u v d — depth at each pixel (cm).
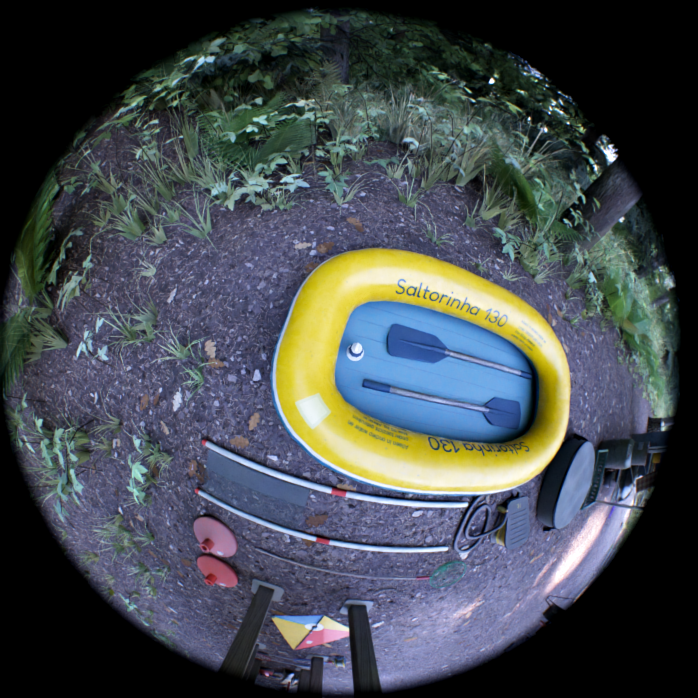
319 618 40.5
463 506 55.8
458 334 72.6
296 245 81.8
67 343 36.4
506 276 82.2
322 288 55.9
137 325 62.0
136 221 55.8
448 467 45.3
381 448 46.9
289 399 49.3
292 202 89.3
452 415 65.5
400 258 59.1
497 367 67.5
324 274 57.4
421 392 67.4
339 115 97.5
